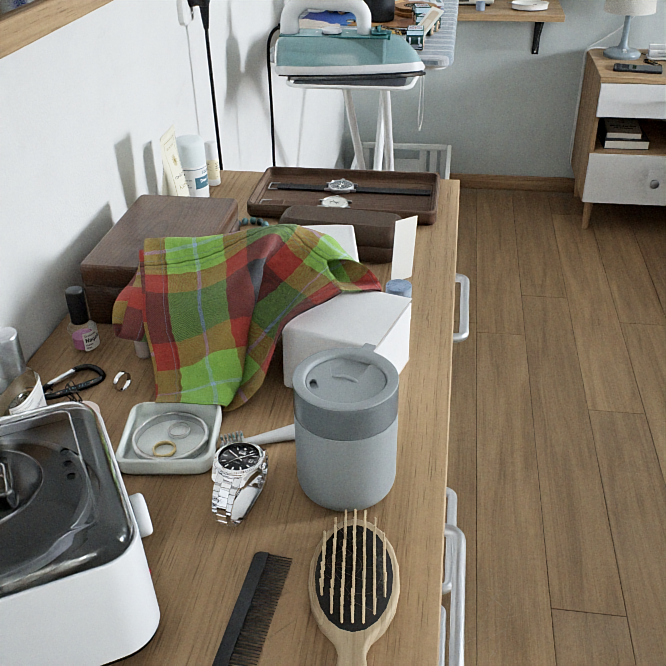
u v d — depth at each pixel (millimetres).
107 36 1007
